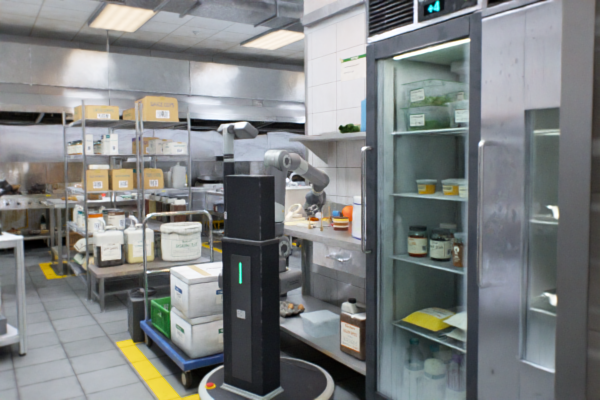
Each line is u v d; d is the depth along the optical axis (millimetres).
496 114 1561
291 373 2329
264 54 9225
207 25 7224
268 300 2071
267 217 2076
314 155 3753
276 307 2115
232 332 2139
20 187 7683
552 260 1775
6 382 2857
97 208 7499
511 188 1526
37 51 7303
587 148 724
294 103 9769
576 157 738
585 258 732
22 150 7779
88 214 4586
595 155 717
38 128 7884
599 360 722
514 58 1502
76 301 4507
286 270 2228
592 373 731
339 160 3496
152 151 5283
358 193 3334
